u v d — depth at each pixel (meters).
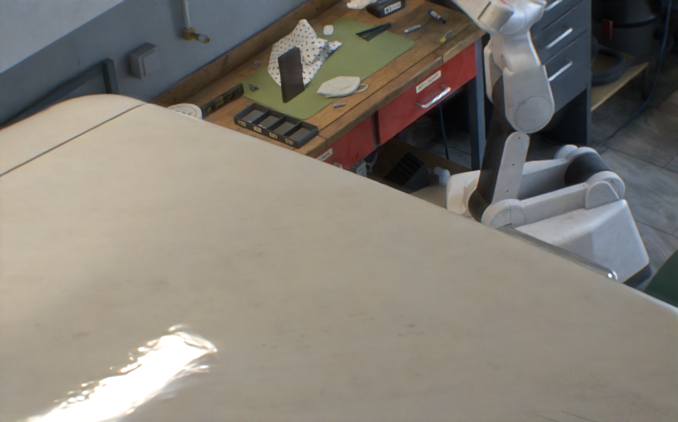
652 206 6.280
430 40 5.715
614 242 5.678
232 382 1.804
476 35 5.745
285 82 5.421
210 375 1.815
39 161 2.253
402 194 2.136
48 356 1.852
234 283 1.966
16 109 4.989
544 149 6.638
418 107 5.655
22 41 4.915
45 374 1.822
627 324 1.883
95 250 2.042
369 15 5.886
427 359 1.832
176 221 2.092
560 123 6.607
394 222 2.072
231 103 5.495
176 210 2.116
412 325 1.886
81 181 2.195
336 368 1.821
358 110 5.399
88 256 2.030
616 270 5.716
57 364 1.838
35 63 4.985
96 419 1.752
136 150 2.262
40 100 5.027
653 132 6.672
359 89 5.500
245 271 1.988
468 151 6.669
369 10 5.879
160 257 2.021
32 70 4.986
